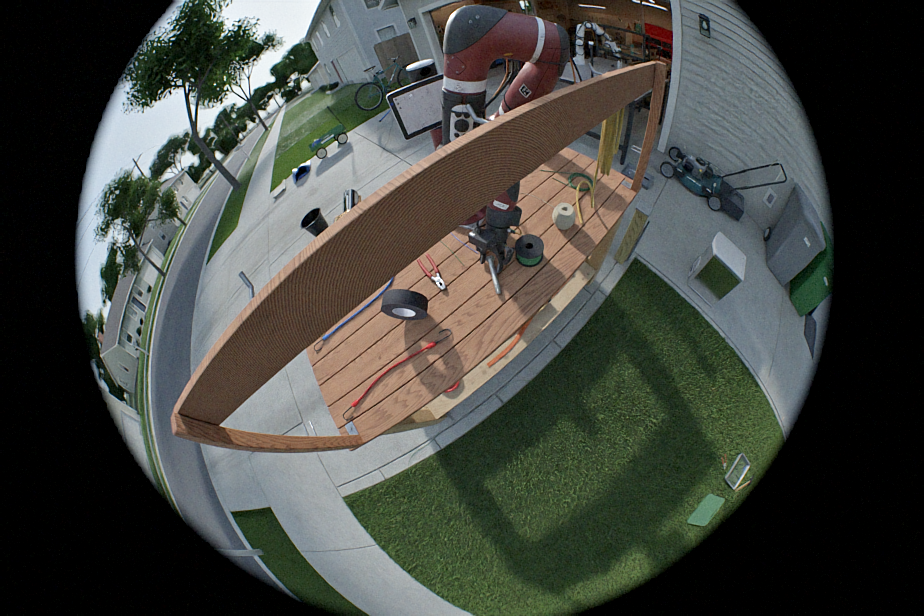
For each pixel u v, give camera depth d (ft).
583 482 2.628
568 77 6.211
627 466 2.512
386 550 2.157
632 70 1.093
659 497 1.563
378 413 2.037
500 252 2.552
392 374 2.264
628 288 4.663
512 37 0.907
